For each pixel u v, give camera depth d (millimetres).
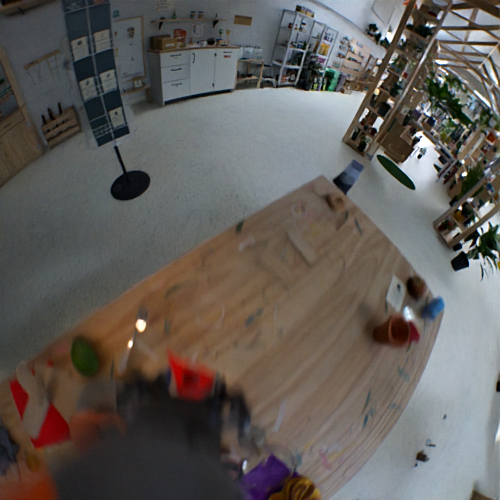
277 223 658
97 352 373
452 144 2320
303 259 605
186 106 2501
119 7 941
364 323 527
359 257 647
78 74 558
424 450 674
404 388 423
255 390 403
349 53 4086
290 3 2018
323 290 563
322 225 689
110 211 1425
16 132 1084
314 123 2826
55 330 894
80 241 1248
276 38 2709
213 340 450
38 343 798
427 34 730
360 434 349
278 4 1986
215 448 84
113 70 687
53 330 888
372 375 446
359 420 373
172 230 1435
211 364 421
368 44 3978
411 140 2805
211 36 2183
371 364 463
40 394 236
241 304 507
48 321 903
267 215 668
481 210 3613
